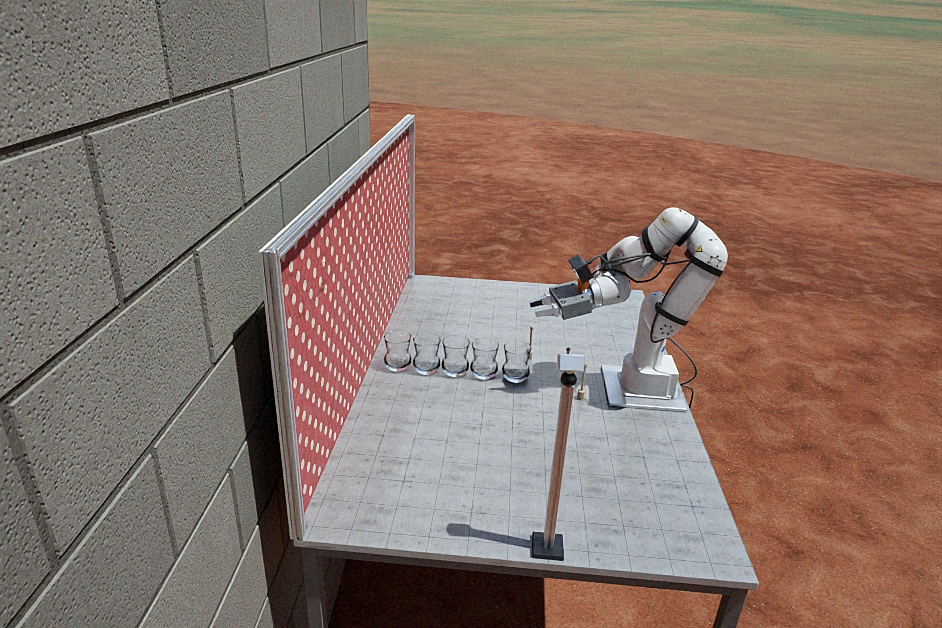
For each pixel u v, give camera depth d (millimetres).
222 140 1000
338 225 1428
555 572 1255
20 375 586
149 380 818
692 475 1484
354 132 1968
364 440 1554
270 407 1302
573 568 1233
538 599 2099
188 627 973
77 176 653
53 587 648
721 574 1226
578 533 1307
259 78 1153
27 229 586
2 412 570
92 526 715
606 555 1258
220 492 1069
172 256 859
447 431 1600
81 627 699
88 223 675
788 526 2442
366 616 2017
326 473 1442
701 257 1504
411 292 2349
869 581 2219
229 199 1039
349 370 1629
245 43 1073
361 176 1609
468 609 2054
